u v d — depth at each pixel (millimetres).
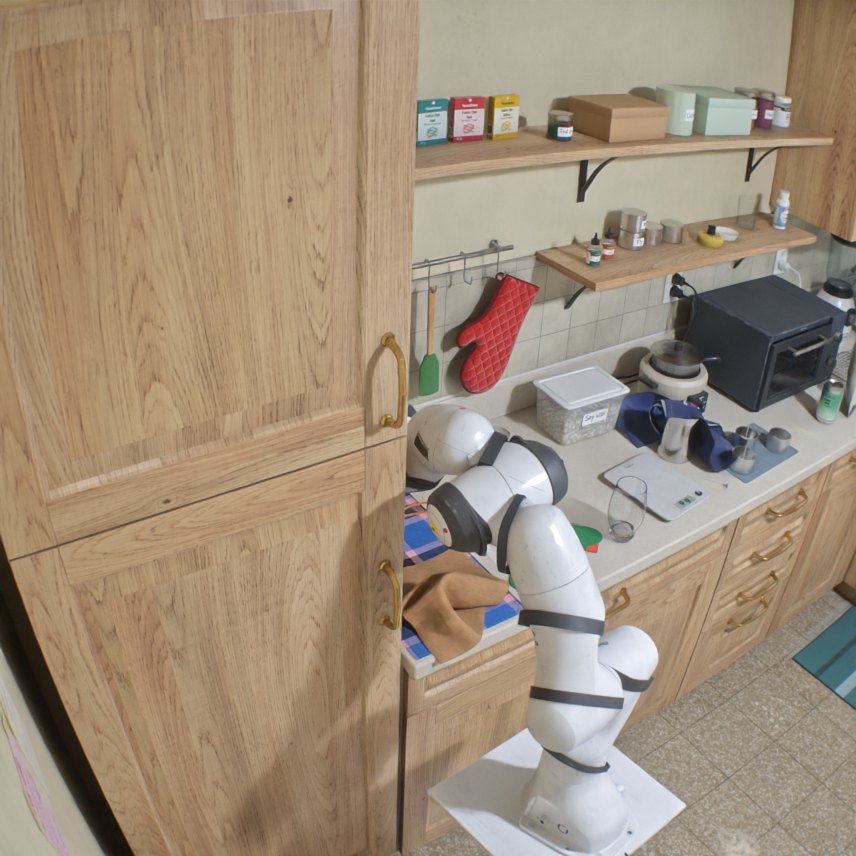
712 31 2012
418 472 1398
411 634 1579
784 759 2310
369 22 909
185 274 948
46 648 1077
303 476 1189
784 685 2575
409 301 1143
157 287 936
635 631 1260
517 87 1787
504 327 2018
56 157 794
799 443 2170
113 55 772
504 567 1198
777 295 2397
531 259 2045
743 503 1943
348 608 1381
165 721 1274
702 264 2078
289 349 1077
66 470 980
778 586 2439
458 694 1690
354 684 1494
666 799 1397
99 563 1065
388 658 1499
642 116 1777
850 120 2119
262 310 1028
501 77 1751
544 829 1343
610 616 1782
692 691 2576
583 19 1783
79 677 1133
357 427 1200
